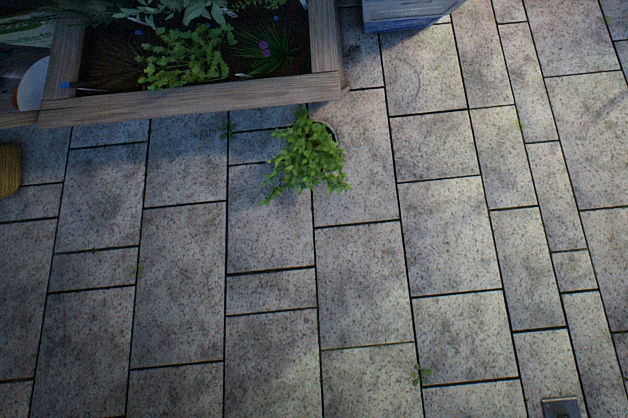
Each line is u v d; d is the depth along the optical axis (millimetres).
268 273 1270
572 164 1346
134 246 1324
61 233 1337
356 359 1185
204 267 1284
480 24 1532
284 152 1042
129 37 1012
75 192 1380
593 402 1127
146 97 885
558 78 1449
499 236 1280
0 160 1342
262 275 1270
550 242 1269
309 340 1205
